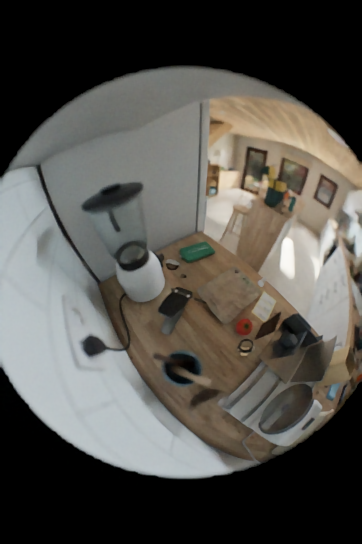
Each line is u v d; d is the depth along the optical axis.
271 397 0.201
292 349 0.242
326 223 2.240
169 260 0.572
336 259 0.976
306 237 2.494
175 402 0.241
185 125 0.256
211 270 0.547
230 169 3.778
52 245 0.192
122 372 0.219
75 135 0.079
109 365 0.194
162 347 0.356
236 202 3.392
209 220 2.552
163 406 0.226
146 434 0.080
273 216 1.084
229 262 0.574
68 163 0.156
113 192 0.198
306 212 2.762
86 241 0.363
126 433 0.059
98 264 0.456
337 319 0.484
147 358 0.330
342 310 0.468
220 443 0.119
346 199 1.052
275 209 1.079
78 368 0.103
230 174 3.813
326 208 1.981
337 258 0.951
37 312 0.085
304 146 1.046
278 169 2.658
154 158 0.317
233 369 0.303
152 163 0.328
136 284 0.367
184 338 0.376
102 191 0.190
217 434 0.151
